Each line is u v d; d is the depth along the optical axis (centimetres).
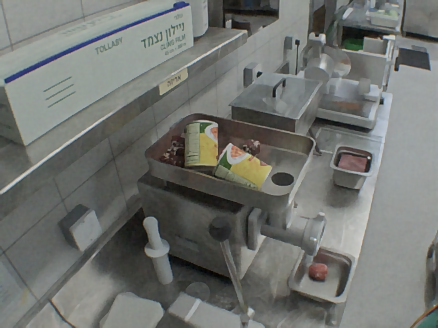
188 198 83.0
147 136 107.1
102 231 95.8
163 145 86.4
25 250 70.0
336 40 379.1
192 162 76.0
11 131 45.4
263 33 175.6
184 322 60.5
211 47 80.9
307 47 171.1
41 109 47.0
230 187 71.7
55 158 44.8
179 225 89.6
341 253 95.7
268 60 191.5
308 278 96.0
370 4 423.2
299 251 104.7
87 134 49.8
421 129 341.2
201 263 95.2
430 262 201.6
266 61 189.0
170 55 74.4
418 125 348.1
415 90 423.8
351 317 173.8
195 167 80.2
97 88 57.0
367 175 120.2
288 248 105.8
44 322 74.1
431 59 534.0
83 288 87.2
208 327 59.2
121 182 100.0
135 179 106.1
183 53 77.5
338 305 88.1
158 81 64.1
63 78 49.5
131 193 105.6
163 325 83.0
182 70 69.7
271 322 84.4
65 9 67.1
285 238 84.7
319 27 473.7
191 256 95.5
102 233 96.0
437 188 262.7
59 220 79.3
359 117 161.3
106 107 55.5
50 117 48.9
